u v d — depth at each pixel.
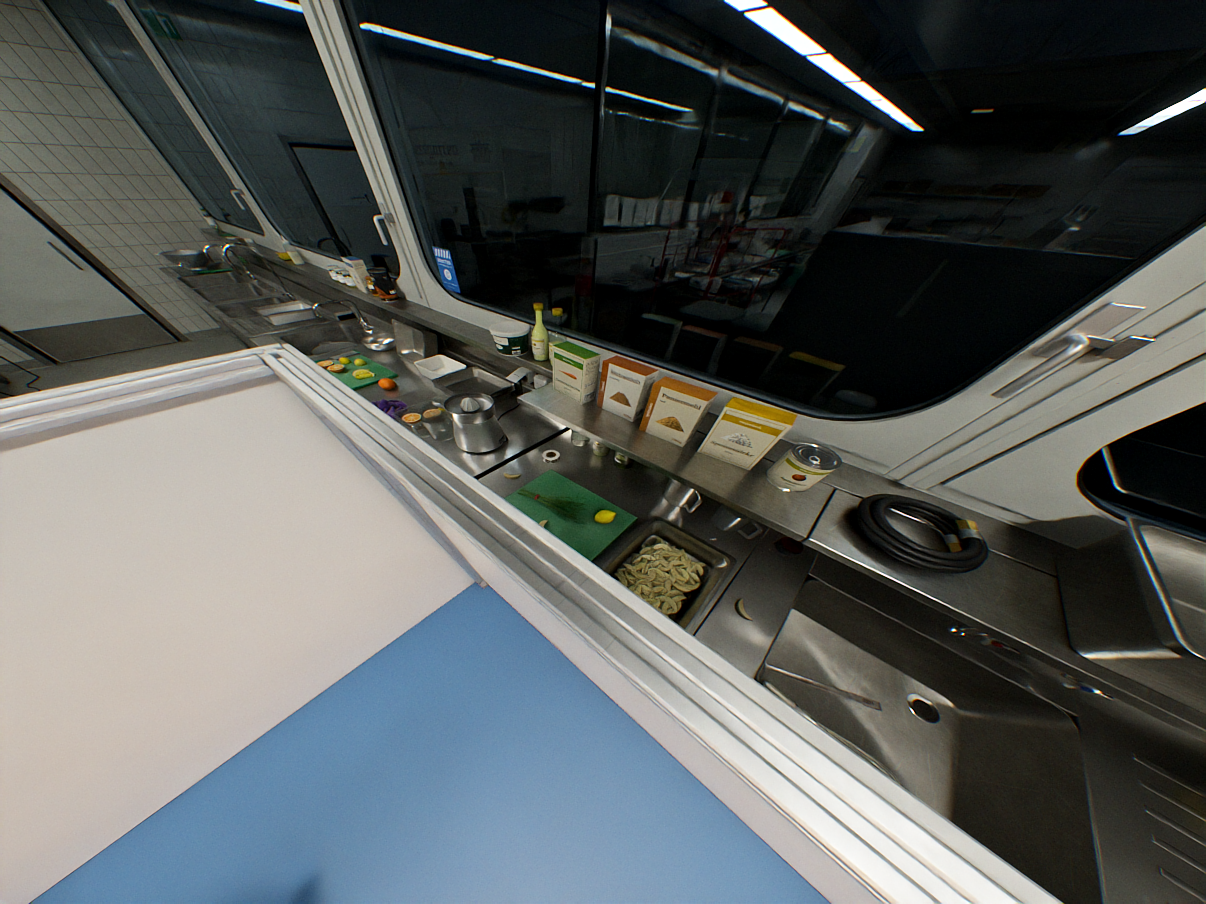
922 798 0.777
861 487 0.782
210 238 3.470
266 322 2.321
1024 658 0.800
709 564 0.954
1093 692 0.702
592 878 0.570
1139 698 0.470
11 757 0.353
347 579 0.550
